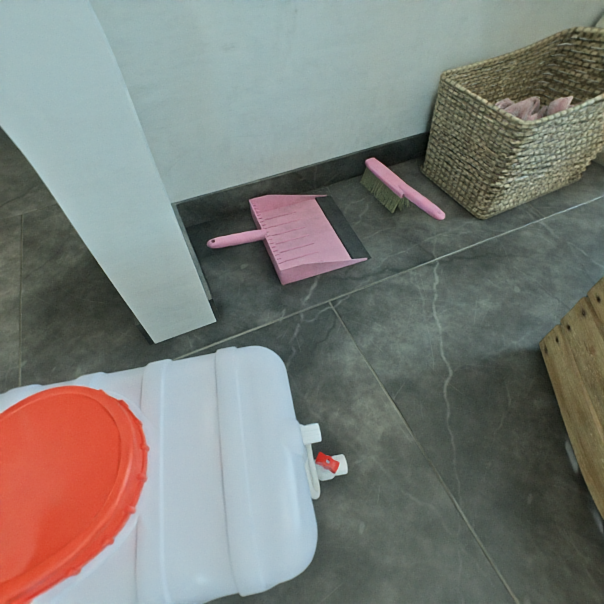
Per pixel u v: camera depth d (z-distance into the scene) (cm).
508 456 56.8
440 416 60.7
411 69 82.8
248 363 40.5
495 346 68.1
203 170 80.5
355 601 46.7
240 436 35.5
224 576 30.1
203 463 34.5
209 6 58.9
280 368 42.0
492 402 61.9
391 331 70.4
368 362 66.7
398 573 48.3
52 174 39.9
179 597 29.9
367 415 60.9
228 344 69.4
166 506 32.4
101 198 44.5
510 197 85.6
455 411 61.1
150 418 36.7
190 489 33.2
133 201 46.6
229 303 75.1
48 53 33.0
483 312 72.6
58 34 32.4
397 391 63.3
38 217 92.3
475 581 47.7
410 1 71.5
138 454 33.1
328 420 60.5
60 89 34.8
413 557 49.4
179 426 36.6
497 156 75.7
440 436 58.8
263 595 47.2
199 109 70.5
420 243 84.1
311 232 86.5
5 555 28.0
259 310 73.9
